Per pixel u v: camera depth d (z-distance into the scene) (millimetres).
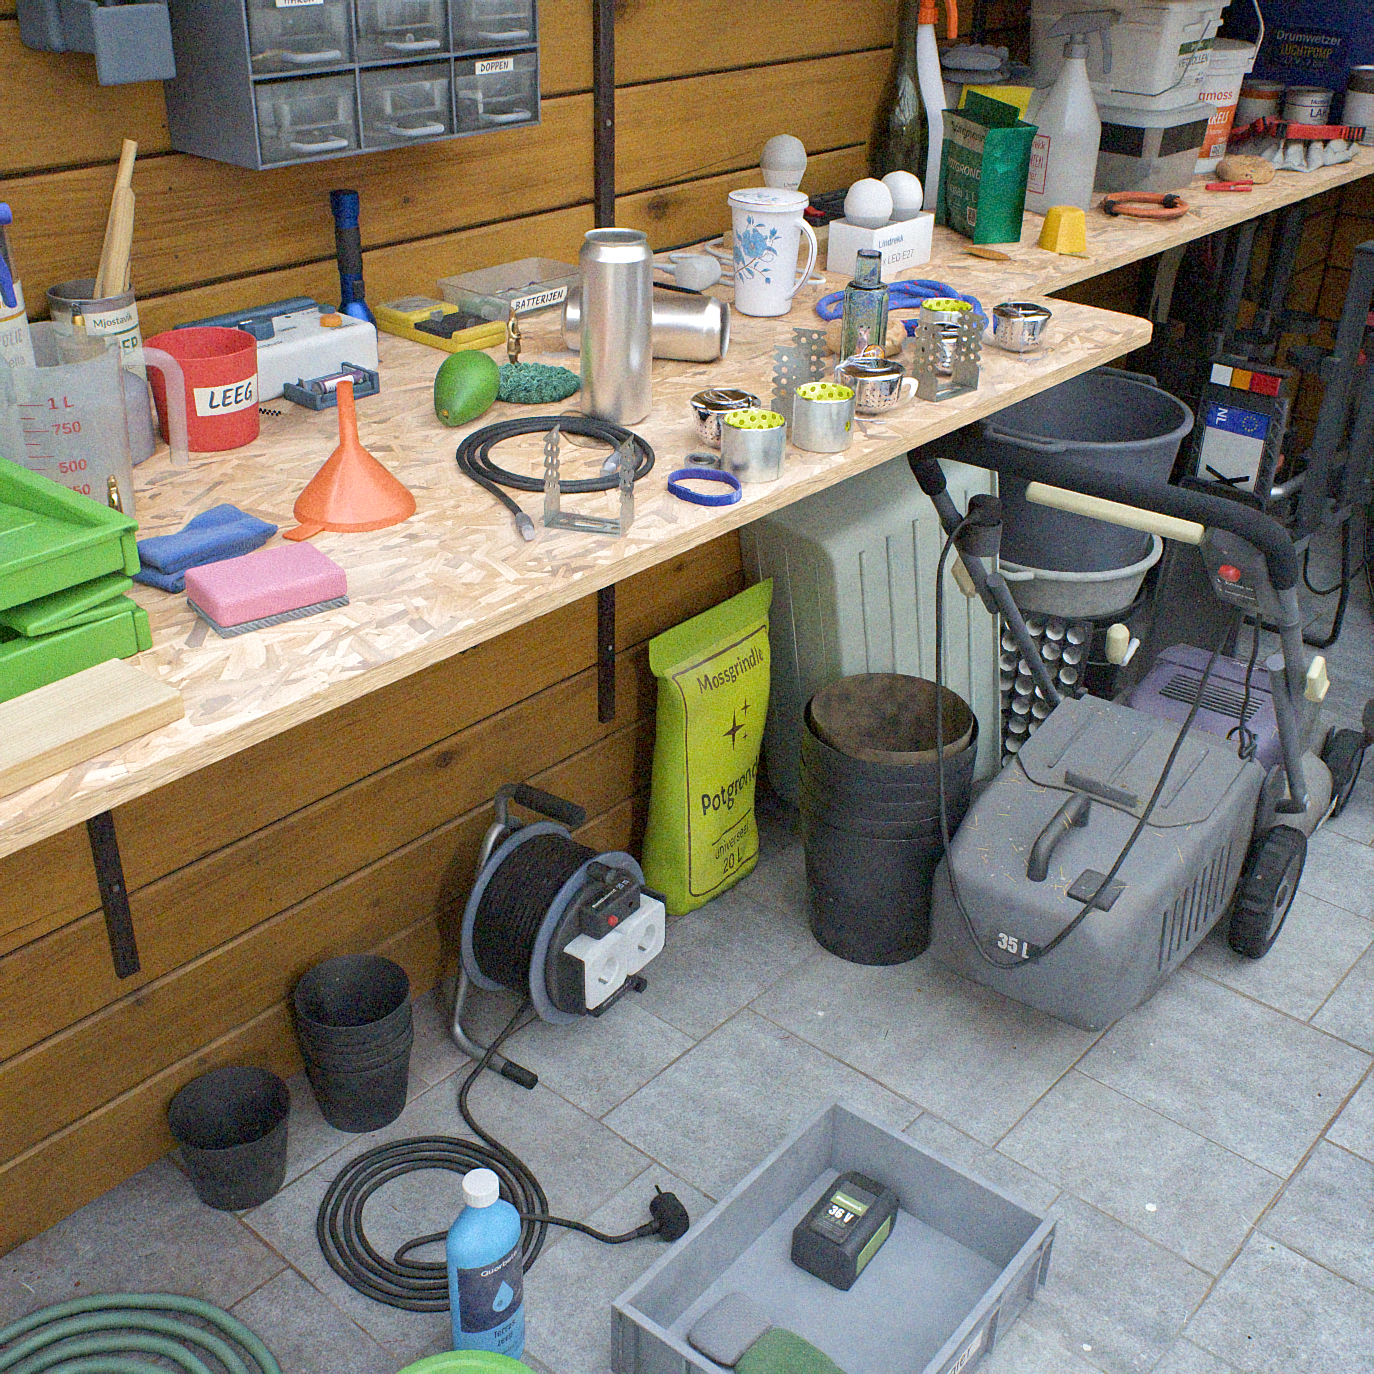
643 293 1407
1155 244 2153
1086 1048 2157
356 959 2007
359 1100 1953
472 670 2064
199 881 1833
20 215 1415
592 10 1842
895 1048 2149
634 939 2042
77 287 1457
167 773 949
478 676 2077
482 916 2029
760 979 2270
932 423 1491
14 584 969
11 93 1373
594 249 1388
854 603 2306
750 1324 1709
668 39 1951
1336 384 2670
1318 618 3337
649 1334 1617
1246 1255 1851
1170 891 1972
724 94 2060
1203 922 2164
